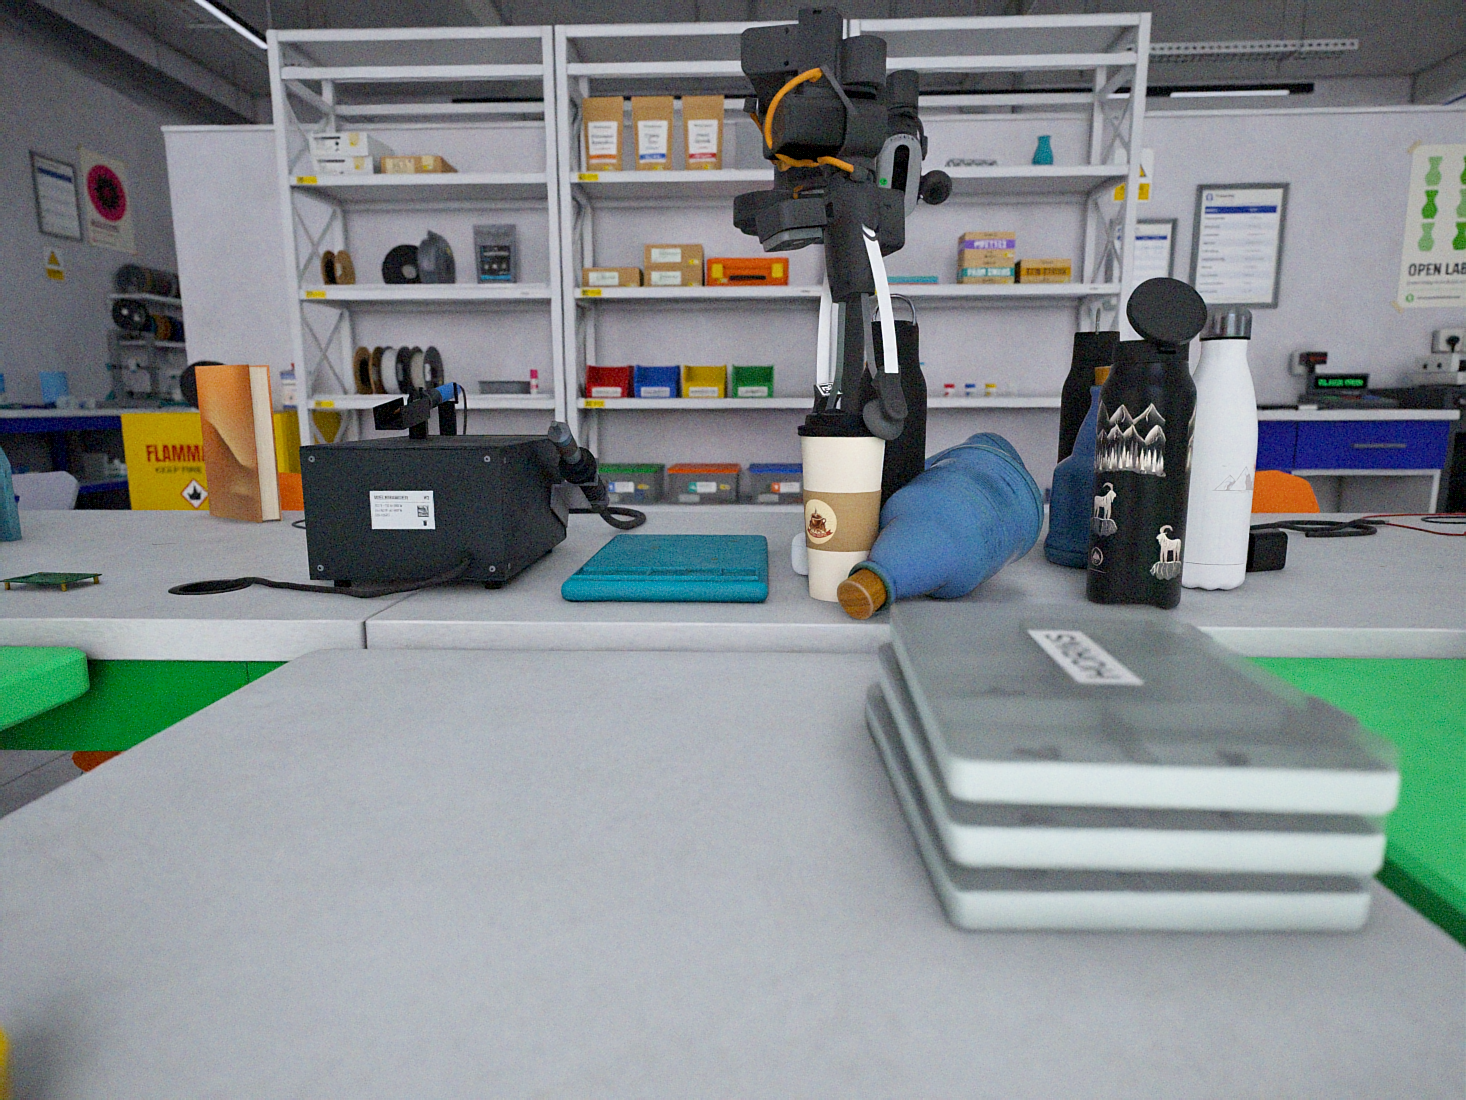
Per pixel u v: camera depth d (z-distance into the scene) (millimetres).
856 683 641
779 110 763
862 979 314
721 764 499
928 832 385
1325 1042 283
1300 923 338
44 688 693
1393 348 3508
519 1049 281
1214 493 835
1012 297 3500
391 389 3355
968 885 367
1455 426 3112
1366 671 668
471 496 837
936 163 3464
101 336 5863
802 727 555
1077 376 1051
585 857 398
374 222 3587
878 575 733
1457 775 484
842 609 782
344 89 7441
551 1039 285
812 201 759
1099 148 3390
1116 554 775
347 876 383
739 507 3286
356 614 769
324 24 6164
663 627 736
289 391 3558
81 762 1233
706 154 3184
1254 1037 286
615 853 401
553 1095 262
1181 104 7301
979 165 3180
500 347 3648
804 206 755
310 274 3631
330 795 462
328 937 340
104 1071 273
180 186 3596
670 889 372
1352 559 1020
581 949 331
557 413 3254
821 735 542
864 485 789
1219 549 841
